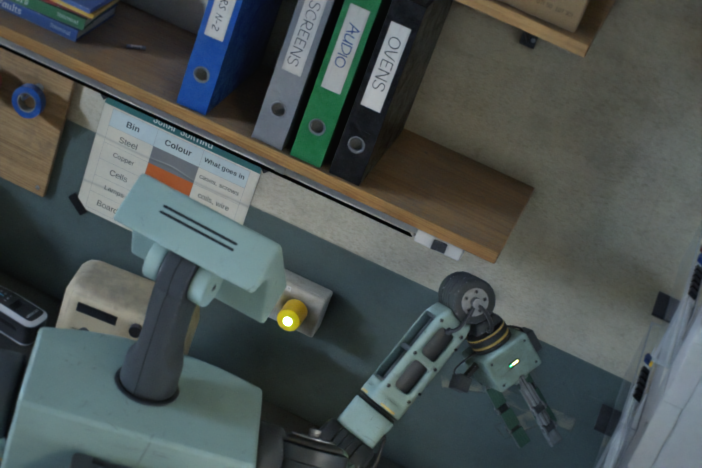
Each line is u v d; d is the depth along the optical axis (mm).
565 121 2579
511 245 2693
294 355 2906
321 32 2368
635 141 2556
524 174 2636
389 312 2813
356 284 2811
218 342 2945
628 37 2493
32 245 2986
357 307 2828
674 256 2612
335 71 2385
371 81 2374
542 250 2679
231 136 2471
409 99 2562
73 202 2919
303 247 2813
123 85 2493
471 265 2730
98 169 2875
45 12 2546
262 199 2801
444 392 2843
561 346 2738
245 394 2037
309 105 2420
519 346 2441
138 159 2842
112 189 2883
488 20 2551
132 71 2526
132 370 1946
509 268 2711
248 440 1962
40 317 2850
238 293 1948
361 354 2863
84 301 2667
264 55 2692
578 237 2651
